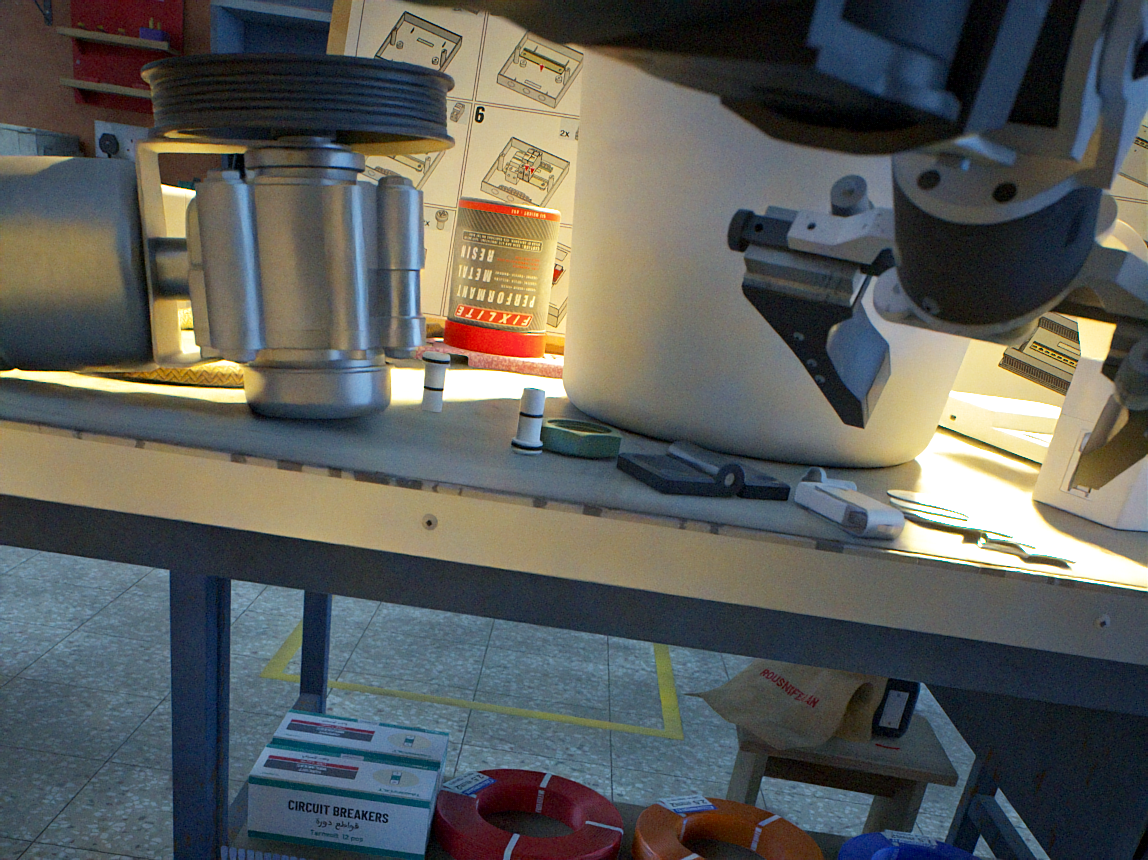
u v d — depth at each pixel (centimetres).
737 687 183.4
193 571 54.2
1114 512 56.9
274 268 47.3
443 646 274.2
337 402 51.7
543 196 91.6
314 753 147.7
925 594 46.8
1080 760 66.0
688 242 56.7
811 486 50.5
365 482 46.3
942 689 89.6
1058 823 67.5
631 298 59.9
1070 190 29.7
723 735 247.7
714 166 54.5
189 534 53.3
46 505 53.2
